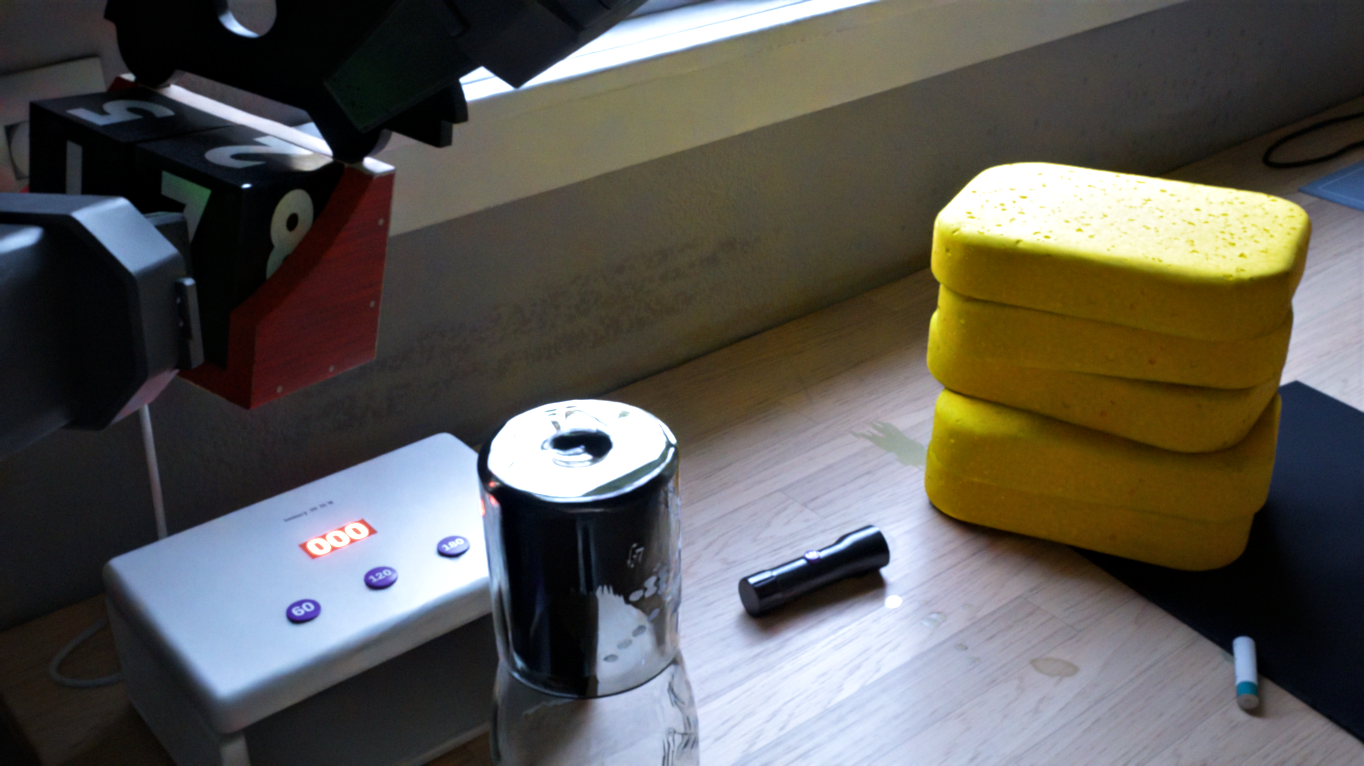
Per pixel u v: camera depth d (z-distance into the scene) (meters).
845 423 1.020
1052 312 0.818
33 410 0.356
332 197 0.485
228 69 0.502
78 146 0.479
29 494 0.833
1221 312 0.764
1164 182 0.870
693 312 1.103
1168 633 0.819
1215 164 1.426
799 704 0.774
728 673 0.797
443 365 0.978
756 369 1.089
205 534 0.759
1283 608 0.830
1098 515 0.864
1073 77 1.286
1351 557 0.870
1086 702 0.771
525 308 1.004
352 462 0.961
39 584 0.856
